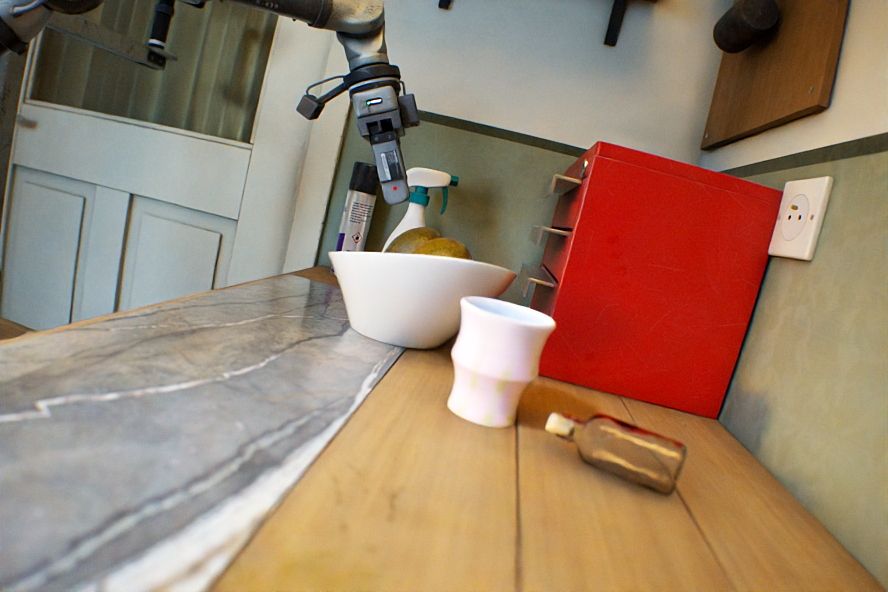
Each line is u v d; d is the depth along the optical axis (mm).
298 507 248
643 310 570
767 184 598
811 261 469
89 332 380
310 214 960
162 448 261
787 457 428
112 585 166
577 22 877
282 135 973
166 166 1008
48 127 1031
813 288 456
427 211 947
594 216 565
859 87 437
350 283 540
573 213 619
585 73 886
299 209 962
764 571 276
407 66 920
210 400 331
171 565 185
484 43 900
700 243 555
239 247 1010
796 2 566
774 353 498
